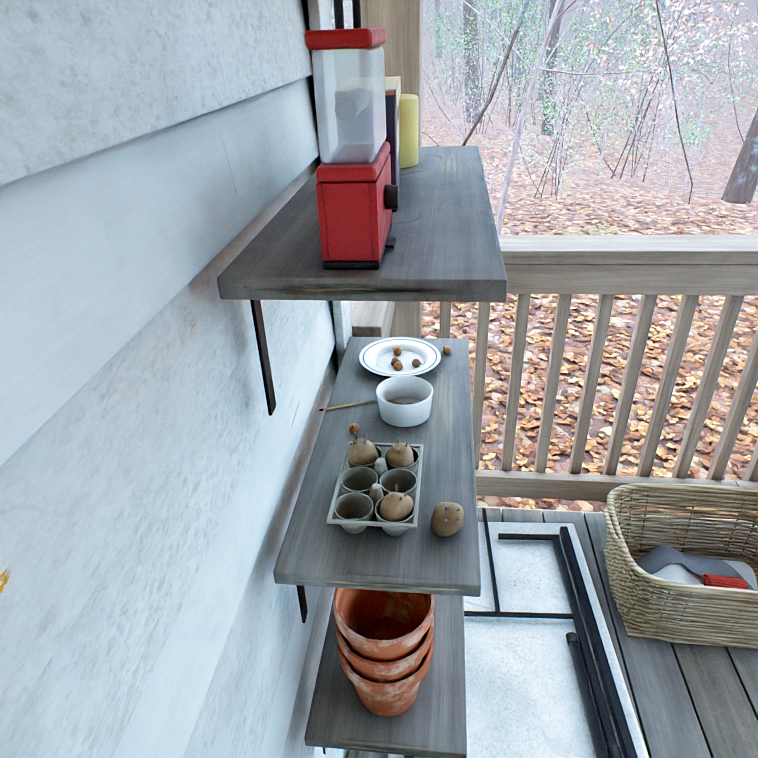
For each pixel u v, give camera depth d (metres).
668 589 1.501
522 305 1.695
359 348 1.129
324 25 0.872
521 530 1.962
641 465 1.956
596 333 1.716
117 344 0.373
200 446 0.526
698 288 1.574
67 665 0.345
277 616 0.790
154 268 0.423
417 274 0.471
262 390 0.688
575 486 1.977
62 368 0.322
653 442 1.896
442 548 0.690
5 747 0.299
